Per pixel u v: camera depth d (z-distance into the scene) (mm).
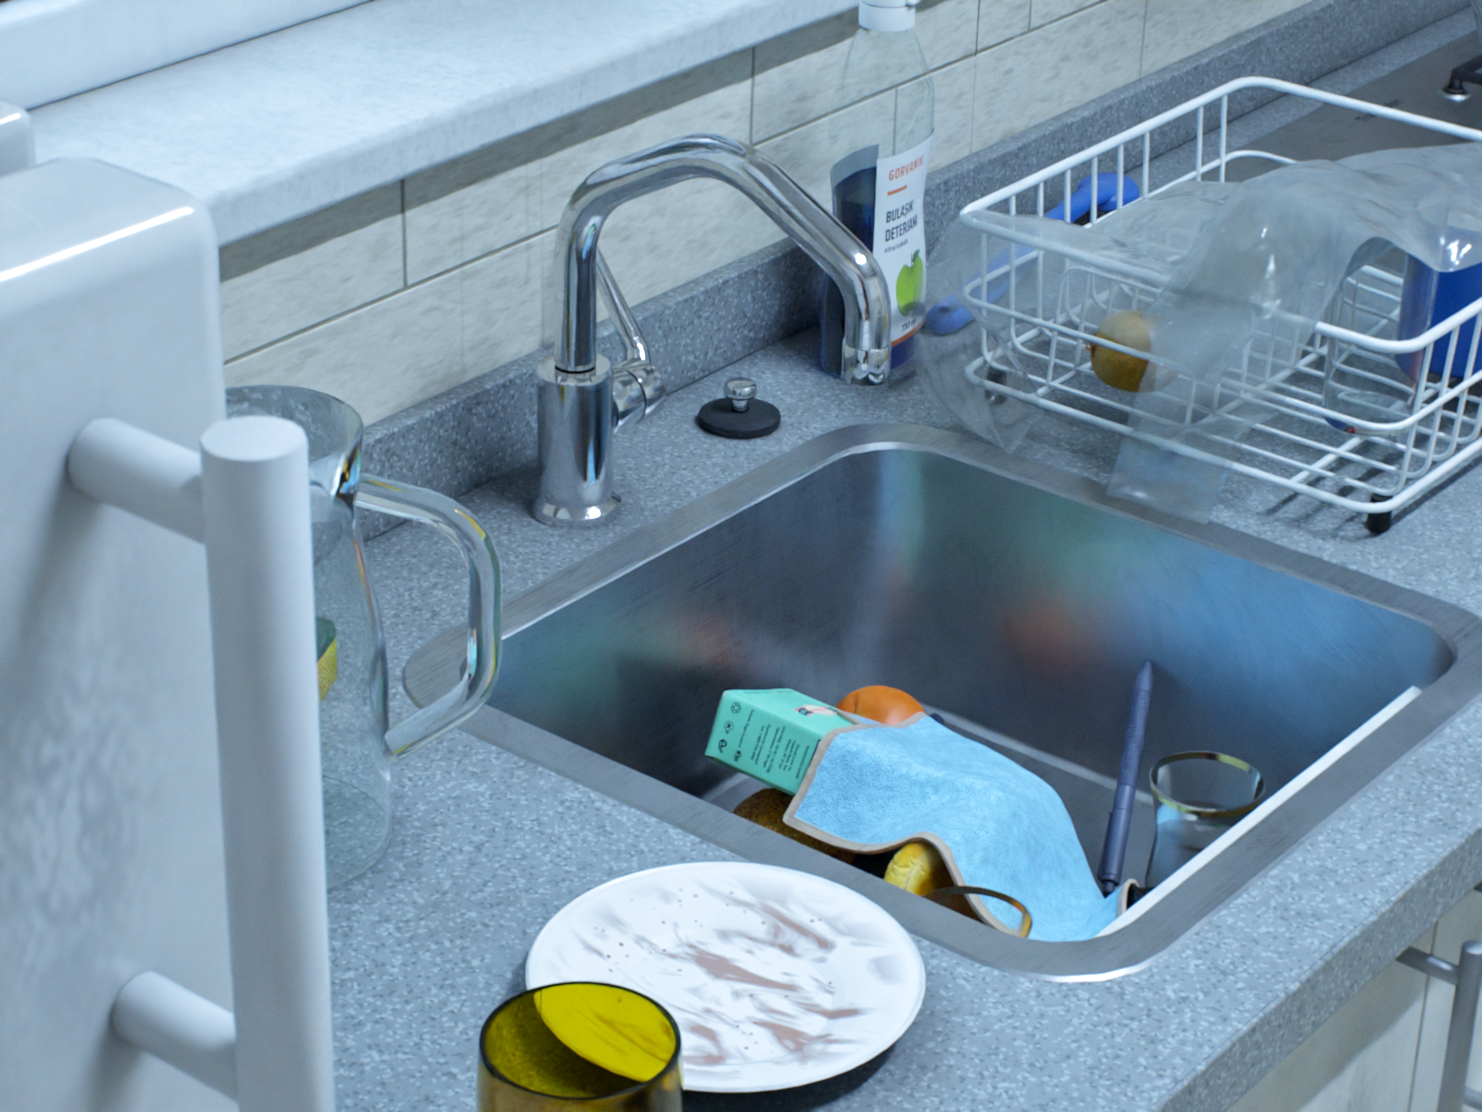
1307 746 1777
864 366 1616
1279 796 1618
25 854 721
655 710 1789
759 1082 1302
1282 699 1779
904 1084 1334
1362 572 1755
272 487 659
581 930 1401
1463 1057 1564
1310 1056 1520
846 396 1945
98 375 694
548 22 1830
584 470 1769
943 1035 1365
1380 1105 1617
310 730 691
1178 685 1820
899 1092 1329
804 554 1866
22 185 706
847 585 1908
